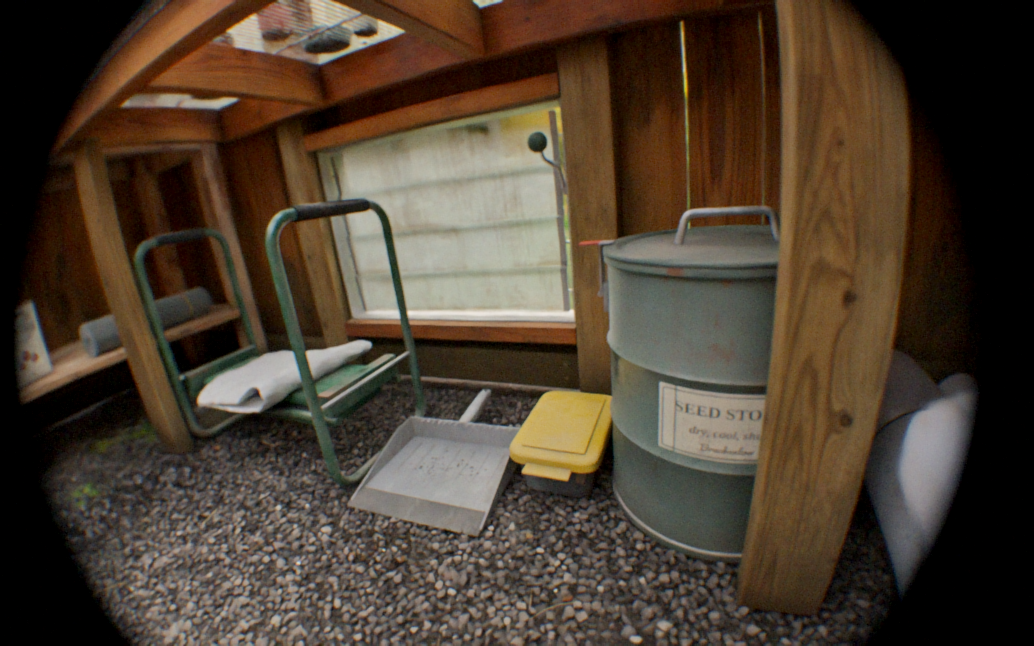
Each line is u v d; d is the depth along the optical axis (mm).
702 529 491
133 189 1297
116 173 1154
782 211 322
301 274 1257
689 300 419
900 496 391
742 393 420
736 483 455
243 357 1000
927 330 668
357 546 603
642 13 598
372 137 933
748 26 639
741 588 423
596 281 812
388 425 944
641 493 548
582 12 630
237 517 678
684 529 506
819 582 381
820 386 327
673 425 475
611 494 650
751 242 492
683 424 465
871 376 308
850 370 314
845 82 253
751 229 597
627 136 783
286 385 738
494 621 462
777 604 409
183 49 457
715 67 683
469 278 991
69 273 1139
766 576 404
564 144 779
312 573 559
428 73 773
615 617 449
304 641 457
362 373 771
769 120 678
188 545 610
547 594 495
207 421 990
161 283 1395
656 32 700
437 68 757
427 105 828
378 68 802
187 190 1362
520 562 543
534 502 651
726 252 447
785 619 407
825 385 325
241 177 1230
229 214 1135
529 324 918
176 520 681
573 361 939
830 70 254
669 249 502
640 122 765
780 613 411
